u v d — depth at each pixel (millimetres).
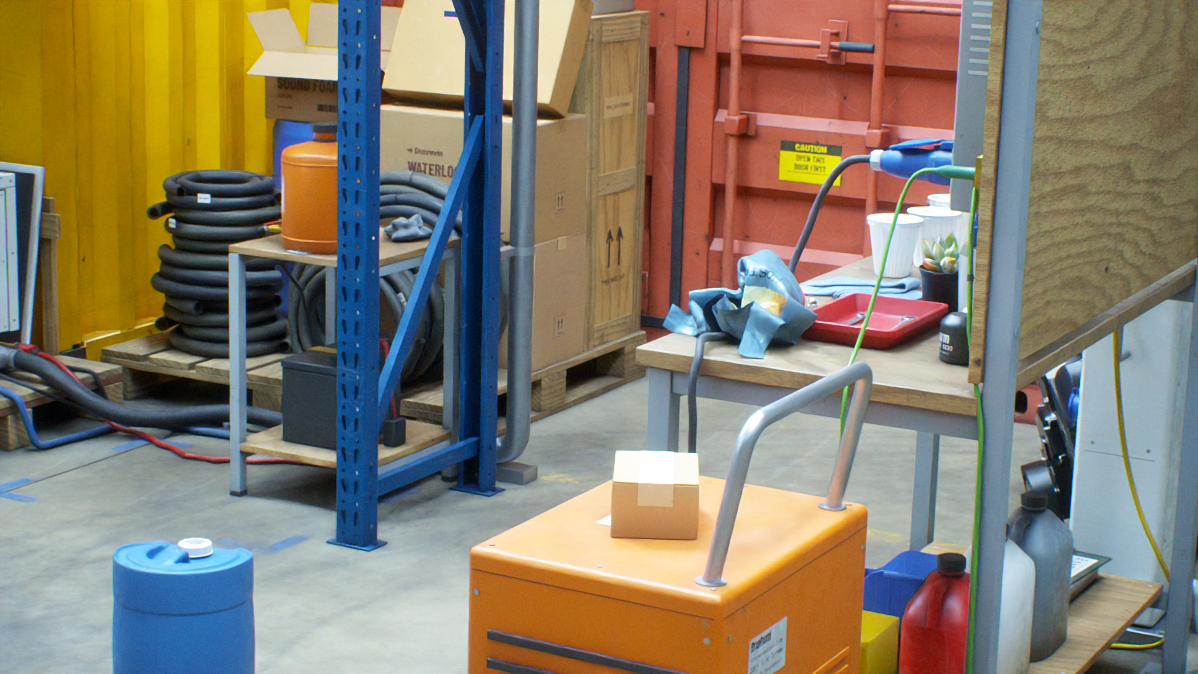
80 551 5265
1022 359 3649
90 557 5224
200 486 5804
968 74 3580
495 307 5728
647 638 2931
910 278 4176
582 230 6654
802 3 6769
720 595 2883
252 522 5518
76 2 6621
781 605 3043
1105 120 3790
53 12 6471
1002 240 3338
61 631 4745
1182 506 4577
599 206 6750
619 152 6818
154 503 5649
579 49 6503
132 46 6862
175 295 6541
